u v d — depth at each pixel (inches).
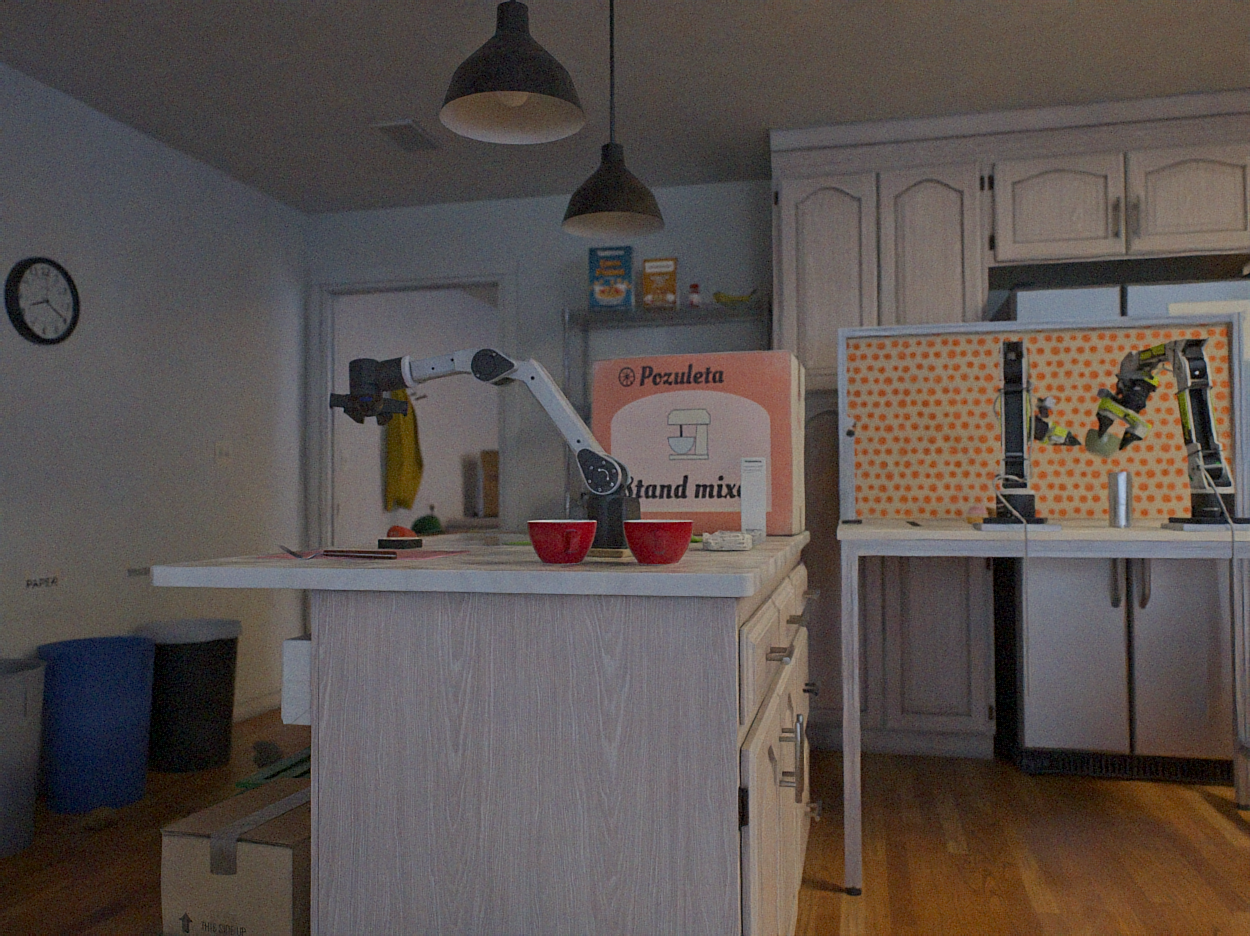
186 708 148.62
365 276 202.72
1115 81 141.74
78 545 145.63
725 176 183.40
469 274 197.53
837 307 157.29
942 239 153.91
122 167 155.31
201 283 173.62
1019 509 101.38
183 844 63.84
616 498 69.19
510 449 194.60
